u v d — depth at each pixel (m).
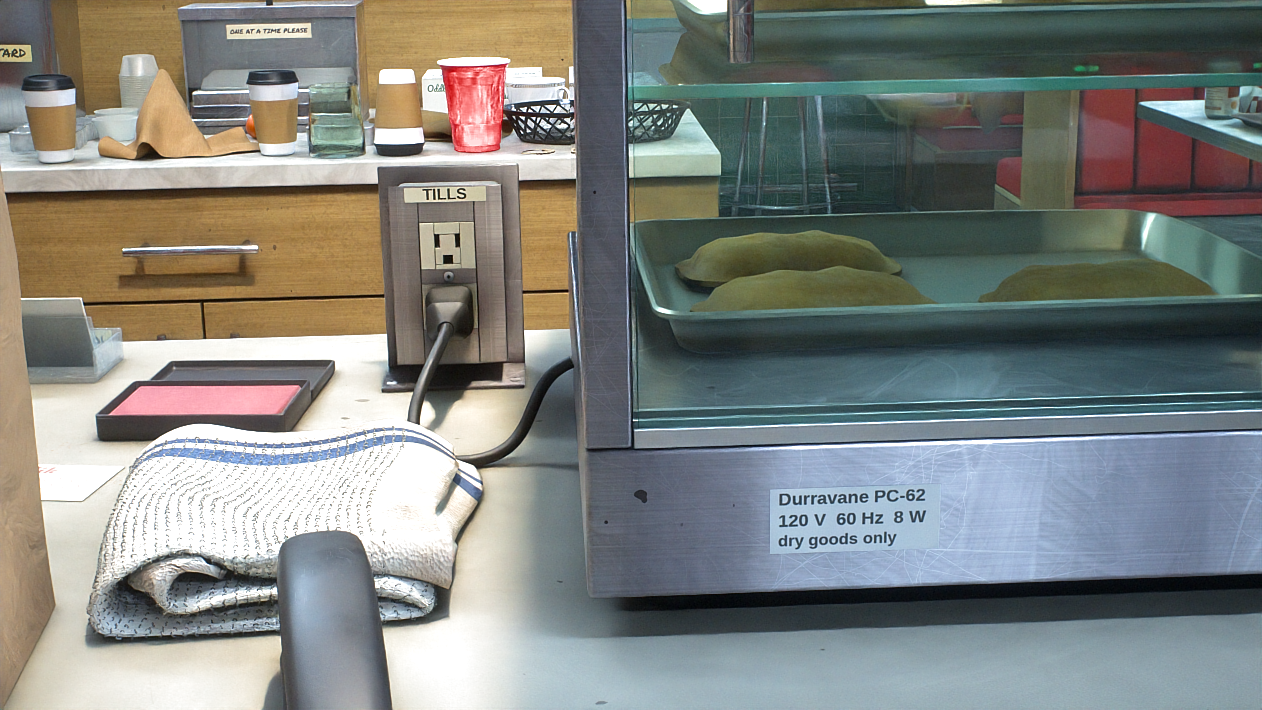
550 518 0.836
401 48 2.642
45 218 2.134
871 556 0.690
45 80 2.108
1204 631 0.698
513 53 2.653
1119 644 0.687
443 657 0.685
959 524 0.689
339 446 0.874
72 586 0.762
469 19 2.636
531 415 0.925
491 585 0.756
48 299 1.078
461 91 2.152
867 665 0.672
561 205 2.167
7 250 0.693
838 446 0.678
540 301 2.199
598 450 0.673
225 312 2.179
